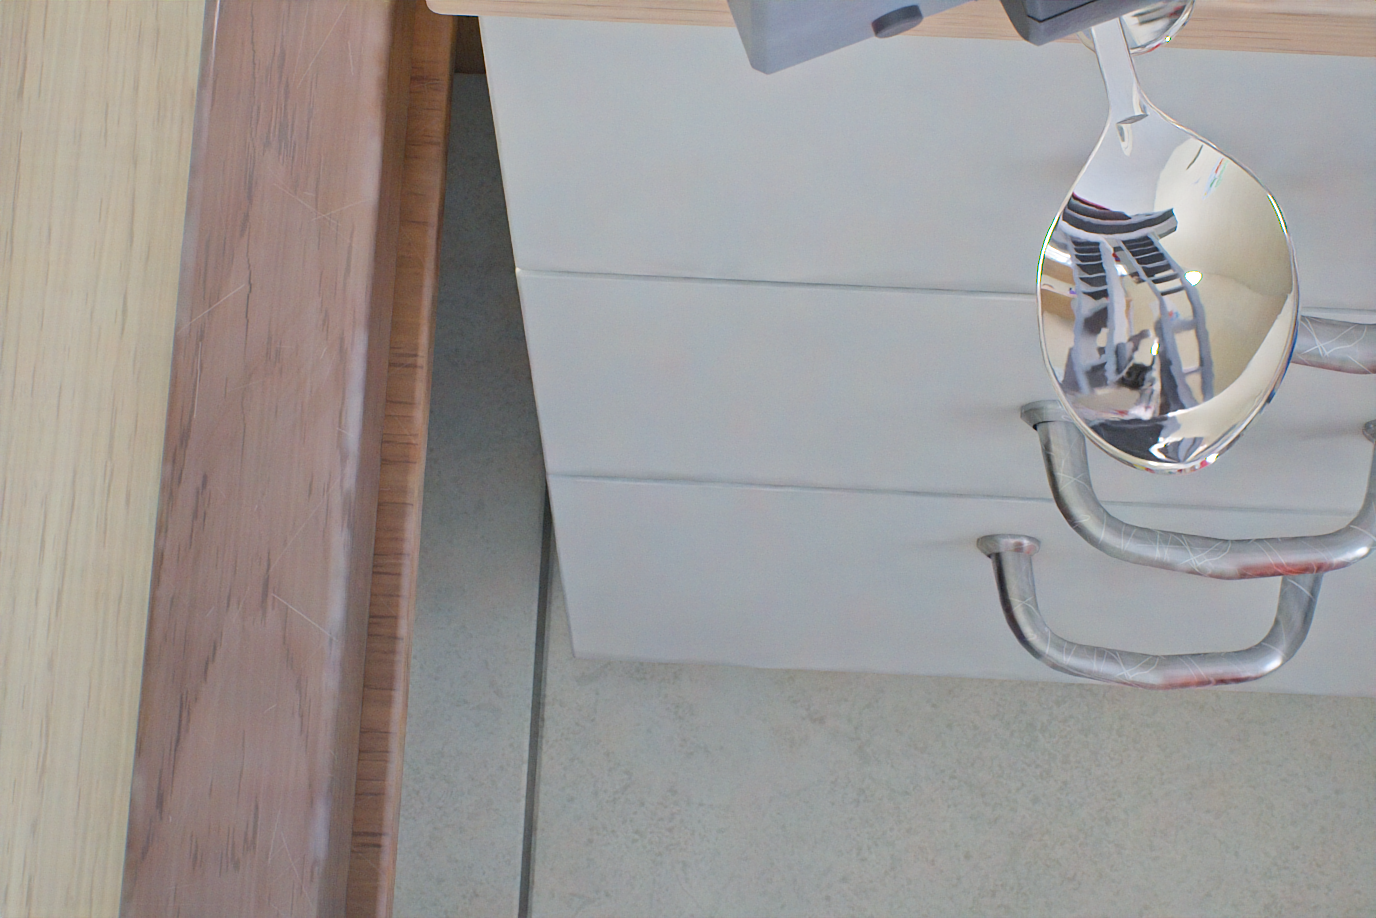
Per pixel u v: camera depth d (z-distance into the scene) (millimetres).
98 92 900
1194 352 487
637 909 1345
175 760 834
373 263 872
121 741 853
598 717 1366
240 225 871
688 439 999
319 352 862
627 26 702
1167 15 527
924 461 1009
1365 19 643
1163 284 497
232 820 830
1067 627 1209
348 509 852
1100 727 1365
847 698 1368
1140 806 1356
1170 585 1142
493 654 1373
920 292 861
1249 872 1349
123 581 864
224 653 841
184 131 897
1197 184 498
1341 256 817
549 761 1361
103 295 885
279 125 878
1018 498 1049
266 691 838
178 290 870
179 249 888
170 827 829
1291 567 937
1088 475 944
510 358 1406
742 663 1295
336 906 856
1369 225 795
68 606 863
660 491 1058
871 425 976
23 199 892
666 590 1185
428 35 949
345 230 870
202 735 835
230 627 843
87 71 901
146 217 890
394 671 901
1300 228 799
